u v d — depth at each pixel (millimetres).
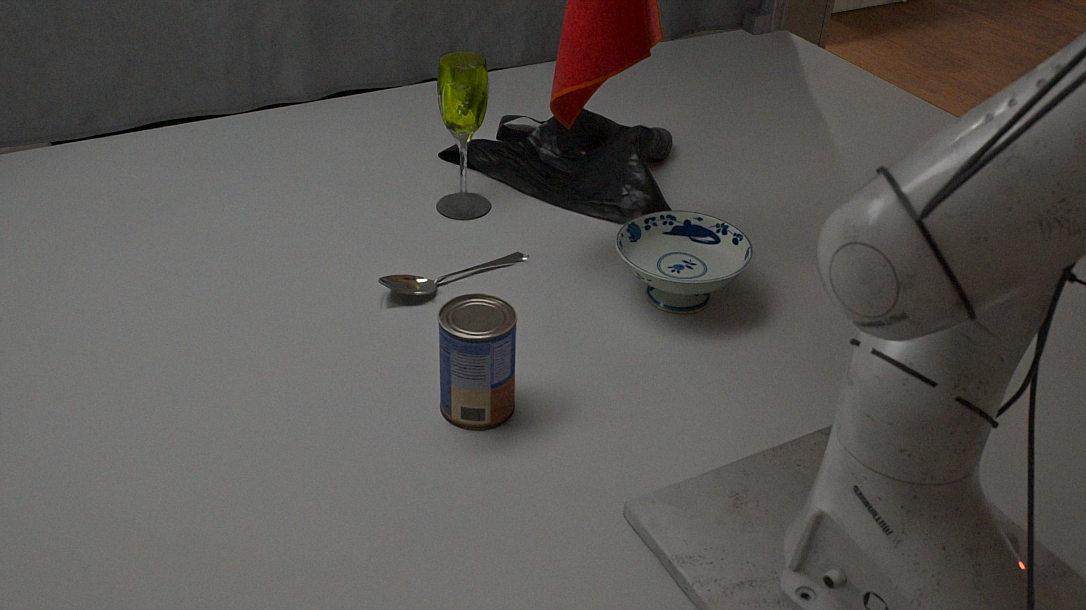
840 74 1851
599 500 973
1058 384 1141
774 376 1135
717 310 1235
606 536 936
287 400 1074
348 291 1240
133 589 870
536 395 1094
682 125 1654
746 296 1261
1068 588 883
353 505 957
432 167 1507
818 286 1285
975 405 737
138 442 1015
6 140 1506
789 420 1076
